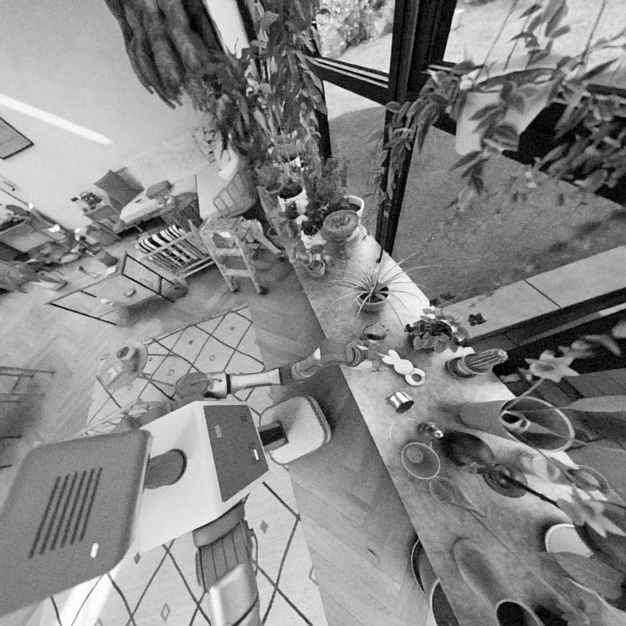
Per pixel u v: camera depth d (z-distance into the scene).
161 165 3.212
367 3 5.996
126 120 2.765
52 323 3.035
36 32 2.085
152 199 3.166
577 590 0.443
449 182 2.497
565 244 0.199
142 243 2.042
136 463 0.297
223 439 0.511
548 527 0.492
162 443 0.475
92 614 1.309
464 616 0.462
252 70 1.920
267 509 1.343
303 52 0.650
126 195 3.279
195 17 1.747
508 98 0.240
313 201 1.125
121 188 3.212
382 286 0.741
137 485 0.292
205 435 0.470
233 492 0.445
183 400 0.553
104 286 3.167
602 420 1.094
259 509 1.353
